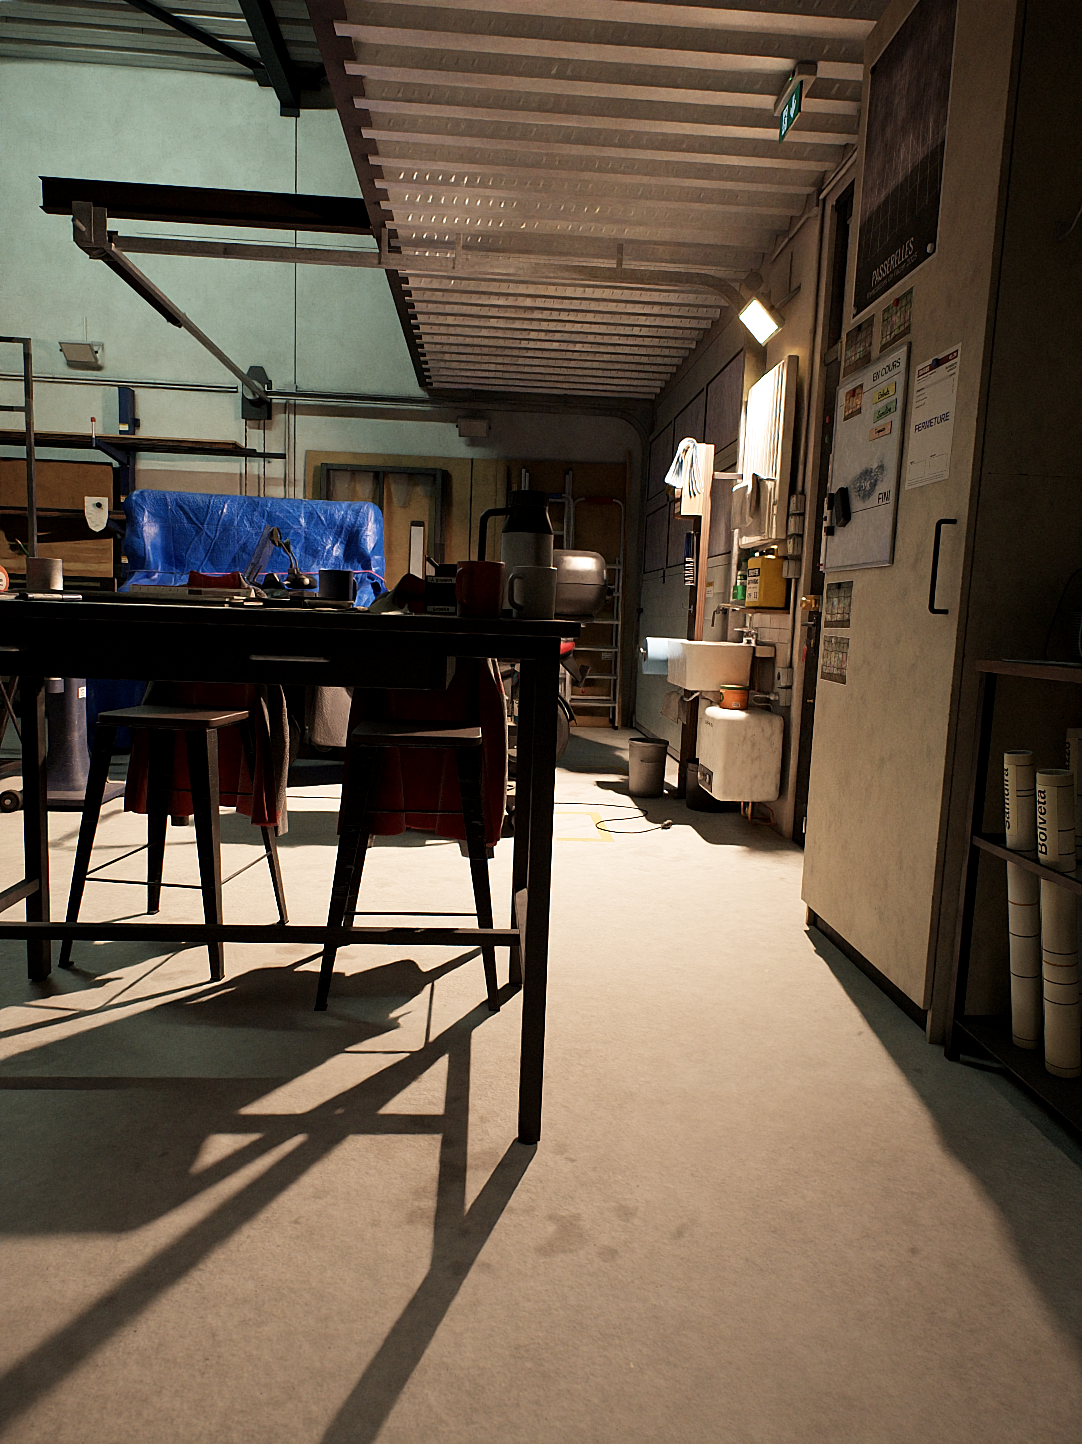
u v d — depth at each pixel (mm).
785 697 3919
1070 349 1890
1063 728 1987
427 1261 1311
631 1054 1953
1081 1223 1455
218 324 7242
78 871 2295
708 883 3242
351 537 5683
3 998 2111
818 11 2697
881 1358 1171
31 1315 1189
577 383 7053
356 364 7339
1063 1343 1208
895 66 2347
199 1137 1593
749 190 3914
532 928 1556
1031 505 1924
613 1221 1413
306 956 2428
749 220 4139
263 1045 1931
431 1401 1081
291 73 6861
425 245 4499
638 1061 1923
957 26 2035
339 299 7273
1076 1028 1710
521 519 1726
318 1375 1112
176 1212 1396
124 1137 1585
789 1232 1404
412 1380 1110
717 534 5126
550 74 3060
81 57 6898
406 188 3899
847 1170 1569
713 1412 1081
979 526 1923
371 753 2112
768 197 3930
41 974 2203
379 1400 1080
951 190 2036
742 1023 2124
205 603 1844
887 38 2403
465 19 2825
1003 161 1839
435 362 6709
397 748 2481
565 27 2845
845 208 3525
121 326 7202
